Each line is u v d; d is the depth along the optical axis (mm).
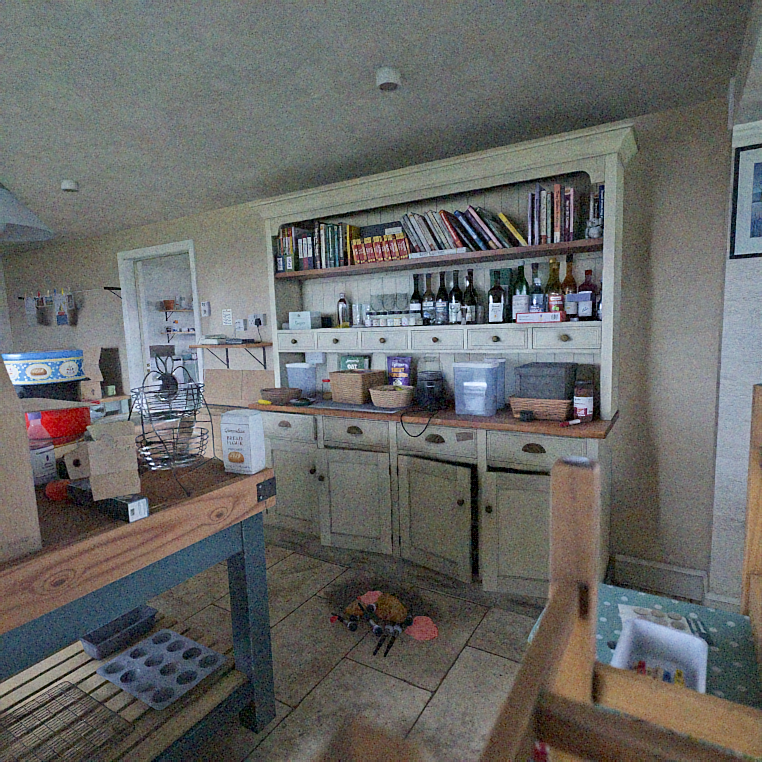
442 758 1540
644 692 480
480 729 1644
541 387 2237
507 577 2210
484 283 2684
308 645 2105
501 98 2002
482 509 2199
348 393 2799
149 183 2993
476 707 1737
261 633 1648
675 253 2223
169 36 1500
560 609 435
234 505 1486
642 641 872
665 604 1018
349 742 173
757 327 1944
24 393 1707
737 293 1963
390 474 2562
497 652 2020
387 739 174
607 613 1001
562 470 482
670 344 2277
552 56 1693
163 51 1580
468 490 2247
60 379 1743
